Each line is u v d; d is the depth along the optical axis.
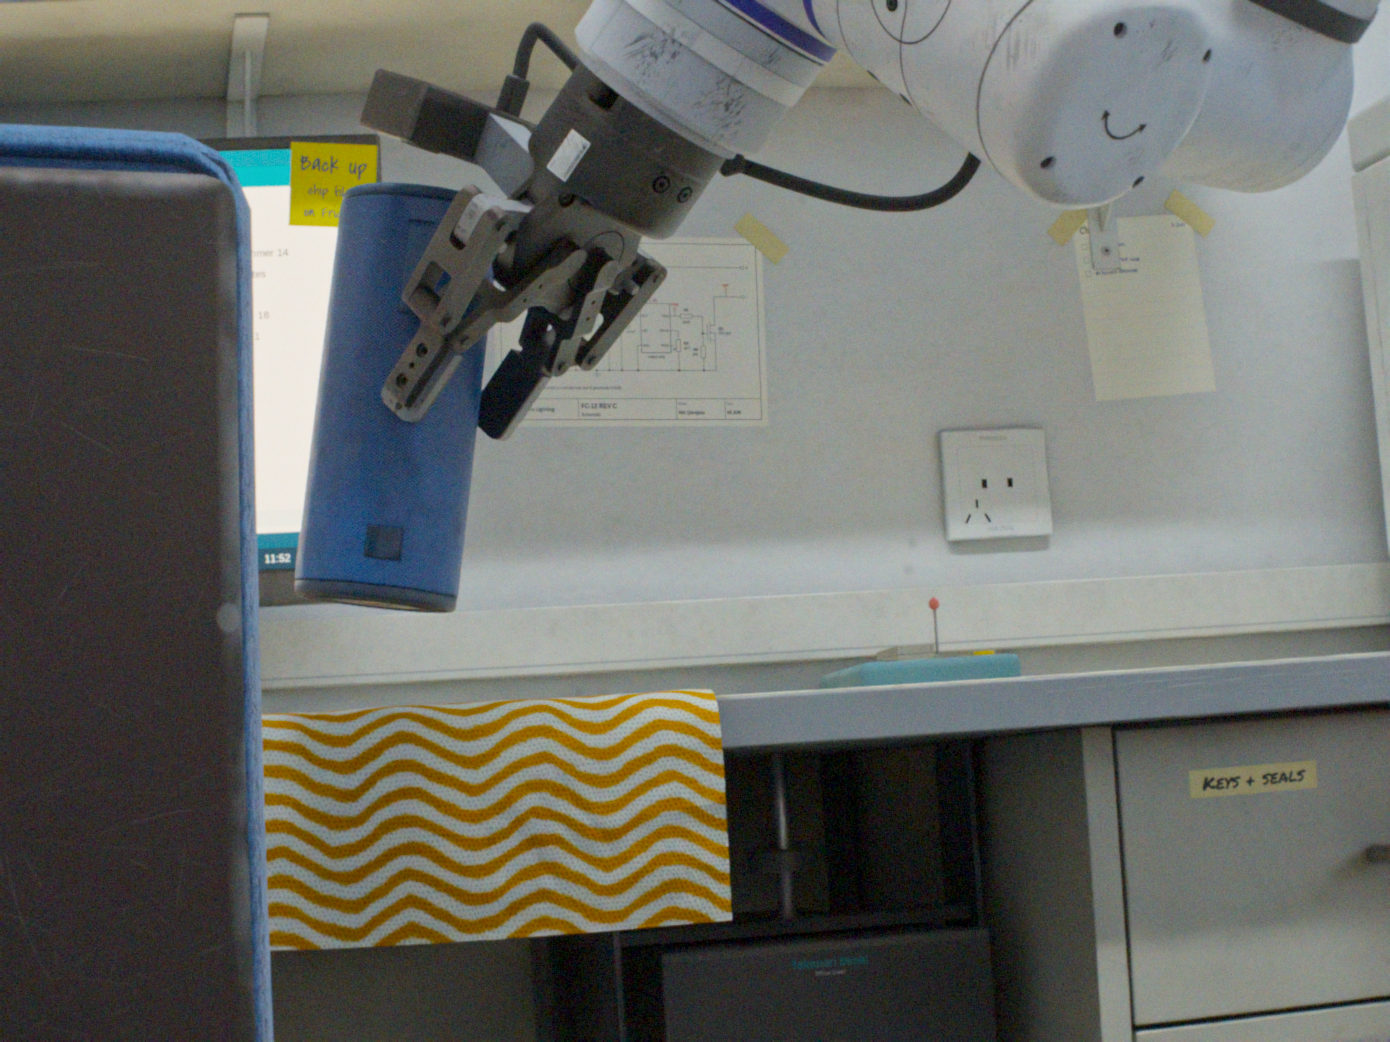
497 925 1.152
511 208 1.074
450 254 1.069
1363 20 1.058
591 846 1.165
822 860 1.769
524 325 1.162
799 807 1.826
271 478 1.758
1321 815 1.287
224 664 0.668
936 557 2.020
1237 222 2.108
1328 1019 1.275
